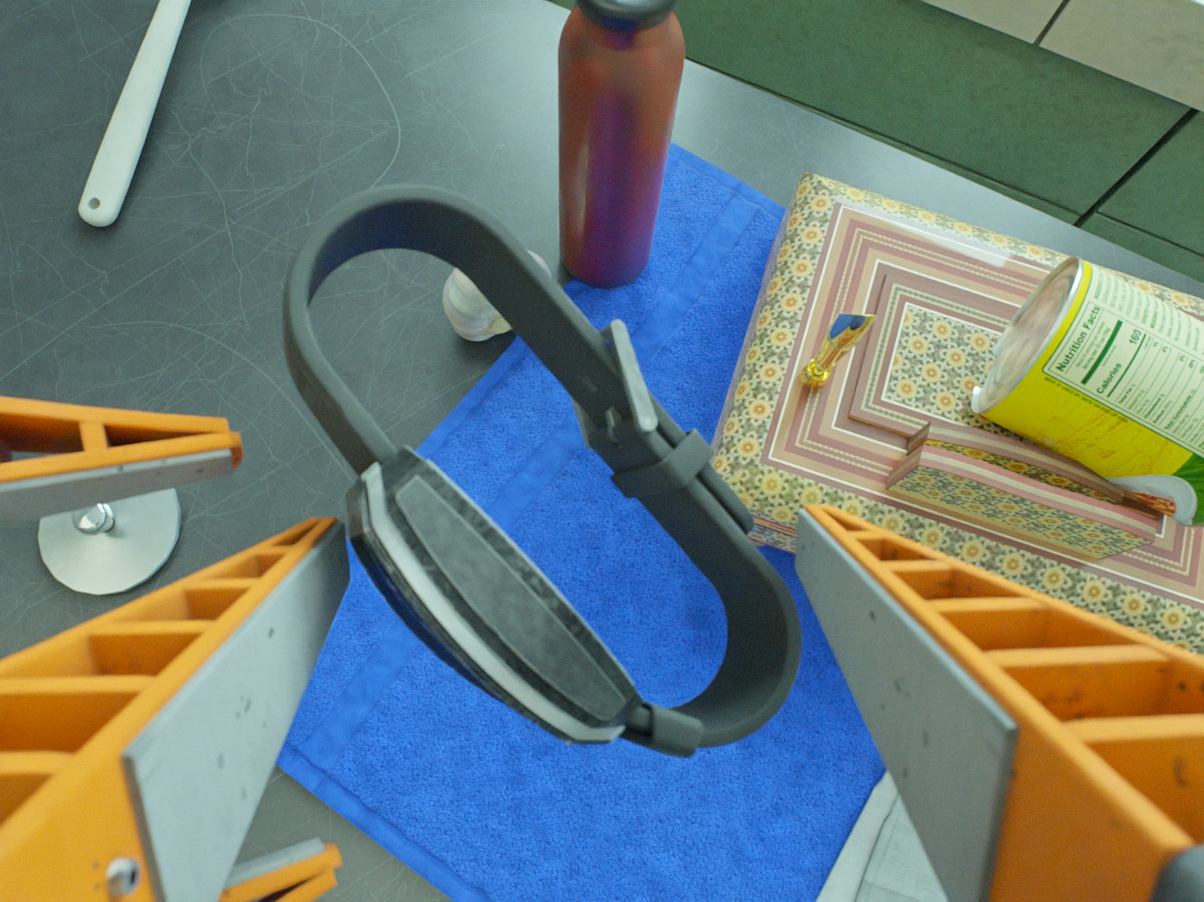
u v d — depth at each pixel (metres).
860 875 0.412
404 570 0.105
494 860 0.412
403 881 0.412
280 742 0.101
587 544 0.456
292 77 0.536
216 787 0.082
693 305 0.497
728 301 0.499
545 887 0.409
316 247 0.115
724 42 0.698
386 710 0.429
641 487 0.139
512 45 0.548
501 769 0.424
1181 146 0.605
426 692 0.432
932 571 0.104
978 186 0.532
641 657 0.441
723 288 0.501
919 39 0.619
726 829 0.420
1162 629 0.384
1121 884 0.056
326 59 0.540
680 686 0.438
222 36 0.542
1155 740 0.065
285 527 0.457
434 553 0.105
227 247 0.501
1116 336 0.334
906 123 0.695
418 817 0.416
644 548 0.457
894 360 0.406
